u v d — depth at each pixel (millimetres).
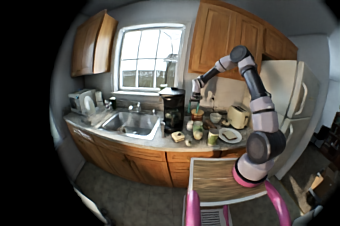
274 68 710
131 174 651
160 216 439
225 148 668
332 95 1146
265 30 718
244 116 888
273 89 738
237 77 820
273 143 234
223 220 397
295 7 311
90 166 472
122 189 548
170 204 639
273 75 731
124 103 945
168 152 607
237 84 1195
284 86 612
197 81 676
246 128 968
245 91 1197
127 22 618
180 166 689
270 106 288
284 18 601
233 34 678
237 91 1228
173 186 838
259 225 316
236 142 699
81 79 555
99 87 779
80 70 374
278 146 236
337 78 771
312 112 681
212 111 1226
